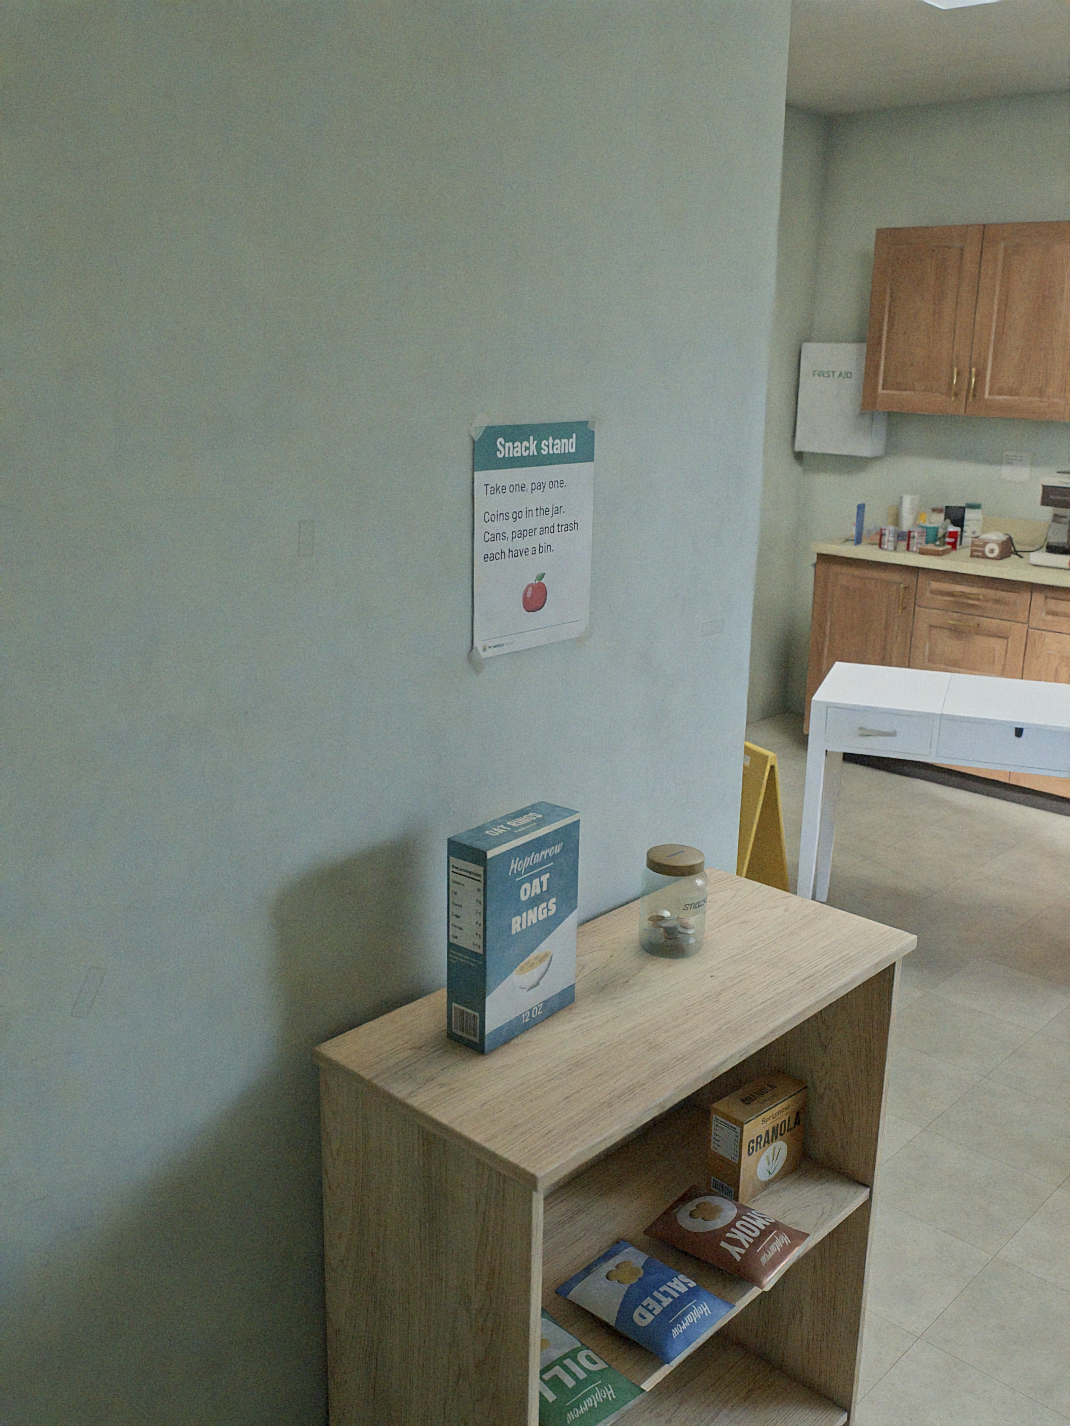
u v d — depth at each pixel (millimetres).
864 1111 1955
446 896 1692
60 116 1140
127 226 1204
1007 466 5429
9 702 1211
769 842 3813
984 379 5102
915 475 5710
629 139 1663
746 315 1914
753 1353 2195
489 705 1680
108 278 1200
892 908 4175
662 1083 1488
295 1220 1609
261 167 1292
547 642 1734
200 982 1433
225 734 1393
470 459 1572
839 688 3732
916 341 5259
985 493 5516
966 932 4015
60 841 1277
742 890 2011
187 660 1341
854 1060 1951
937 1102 3115
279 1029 1529
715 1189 1945
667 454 1844
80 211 1169
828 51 4399
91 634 1258
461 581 1601
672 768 2002
